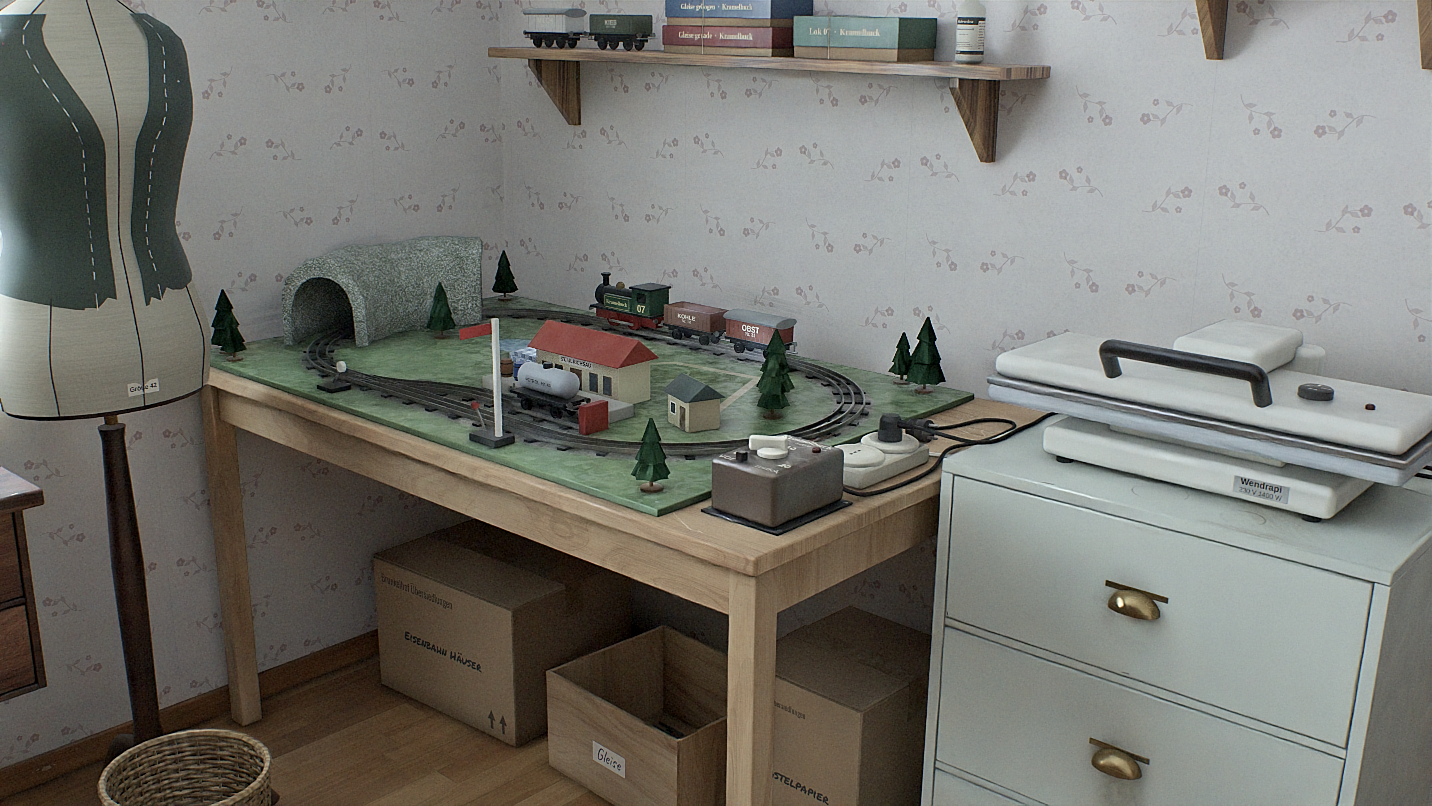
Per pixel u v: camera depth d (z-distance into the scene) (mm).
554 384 2115
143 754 2137
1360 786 1612
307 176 2731
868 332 2518
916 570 2551
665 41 2526
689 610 2982
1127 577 1751
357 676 2969
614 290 2750
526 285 3130
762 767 1802
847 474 1900
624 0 2757
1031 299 2281
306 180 2731
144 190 2062
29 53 1920
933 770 2026
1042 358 1879
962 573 1921
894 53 2207
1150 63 2066
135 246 2078
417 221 2954
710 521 1774
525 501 2009
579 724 2530
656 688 2791
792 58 2314
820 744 2192
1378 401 1687
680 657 2749
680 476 1907
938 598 1957
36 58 1924
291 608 2895
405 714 2812
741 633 1748
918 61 2248
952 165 2331
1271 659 1642
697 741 2369
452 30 2927
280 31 2625
